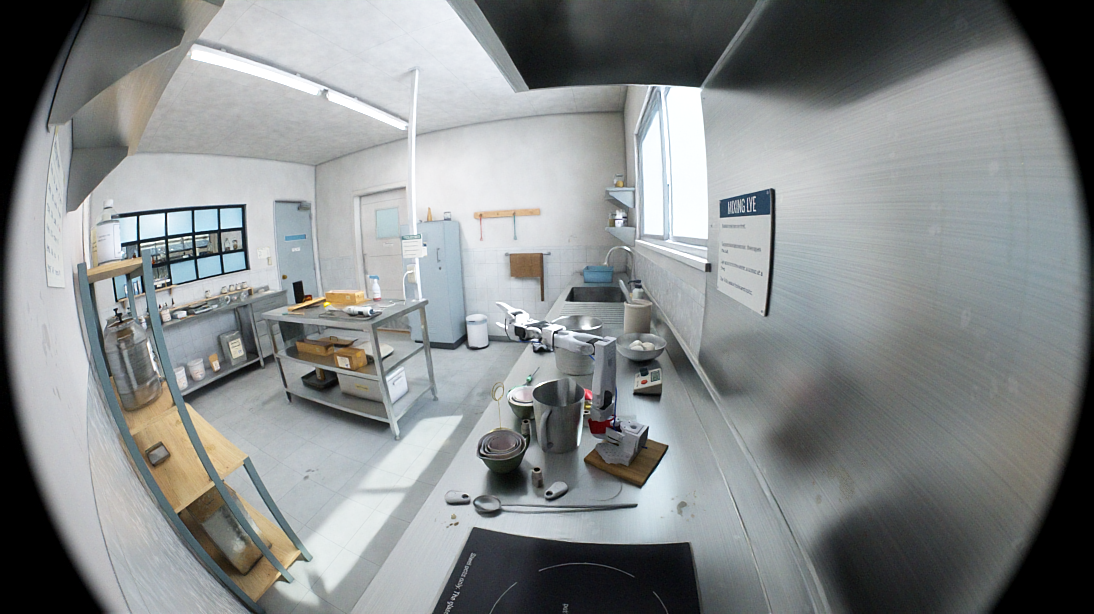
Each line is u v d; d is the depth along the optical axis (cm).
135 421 28.3
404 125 289.4
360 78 180.1
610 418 62.3
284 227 340.6
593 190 329.3
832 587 13.3
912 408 12.7
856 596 9.5
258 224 294.4
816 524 21.1
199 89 93.1
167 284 158.2
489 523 44.1
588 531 42.2
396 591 28.0
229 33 67.0
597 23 63.3
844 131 20.6
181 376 157.8
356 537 102.0
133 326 37.0
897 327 16.0
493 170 342.8
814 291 30.4
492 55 52.1
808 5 17.6
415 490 141.8
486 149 338.8
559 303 205.5
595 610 23.8
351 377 203.2
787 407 34.6
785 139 33.3
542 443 58.3
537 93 259.4
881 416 16.5
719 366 64.3
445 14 127.5
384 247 402.8
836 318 25.7
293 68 133.2
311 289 401.3
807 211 30.9
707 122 64.7
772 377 40.1
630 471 54.9
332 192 387.1
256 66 104.1
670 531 39.9
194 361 184.2
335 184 383.6
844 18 13.3
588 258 345.7
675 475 53.3
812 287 30.8
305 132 251.6
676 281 112.7
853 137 19.4
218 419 157.6
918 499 8.6
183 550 21.6
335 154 357.2
